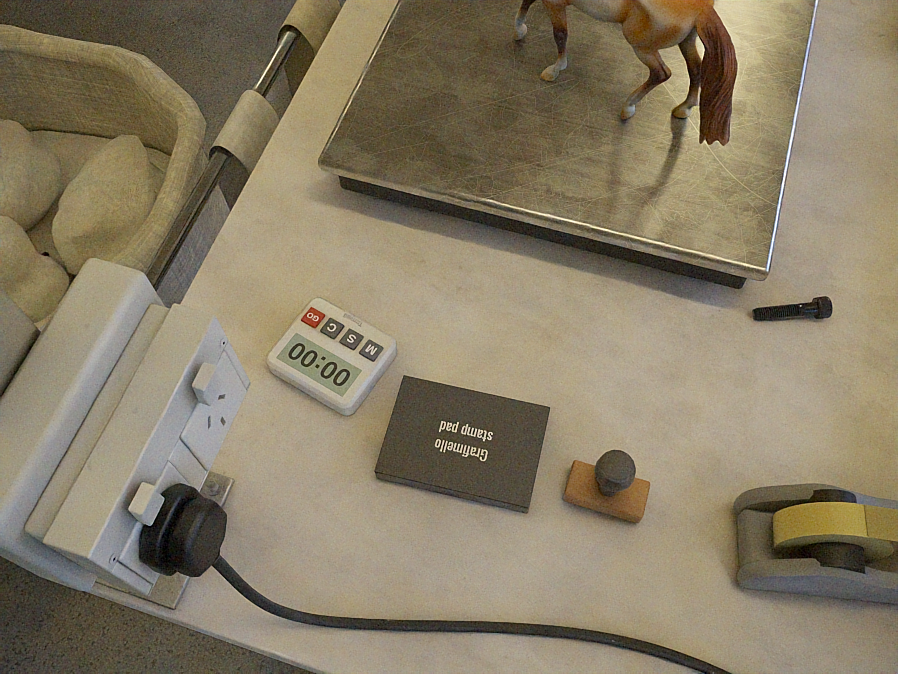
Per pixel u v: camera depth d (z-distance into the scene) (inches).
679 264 25.08
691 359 24.64
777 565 20.34
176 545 14.59
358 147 25.93
